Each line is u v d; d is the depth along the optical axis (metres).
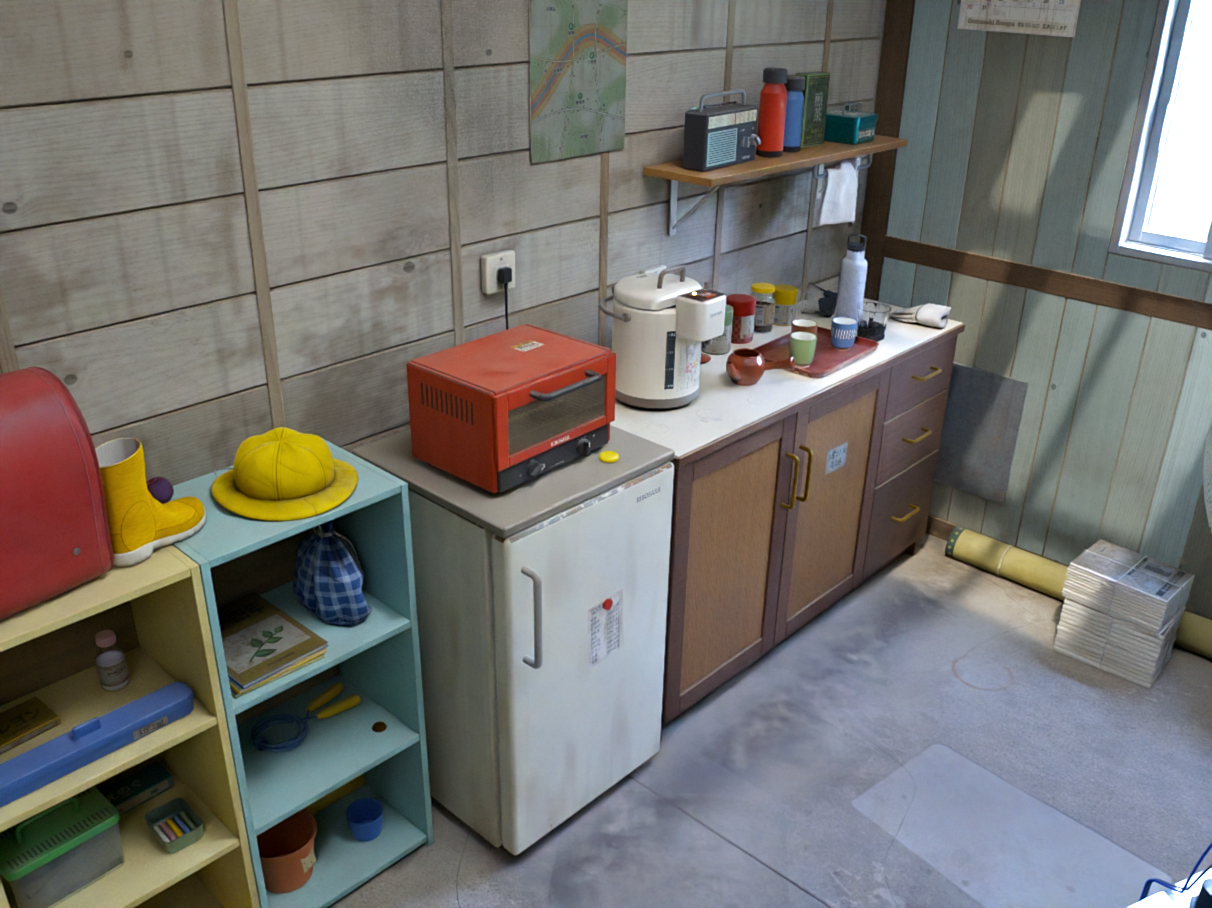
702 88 2.671
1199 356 2.847
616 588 2.197
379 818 2.276
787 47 2.874
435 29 2.047
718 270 2.949
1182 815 2.427
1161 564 2.910
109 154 1.675
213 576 2.050
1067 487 3.223
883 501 3.127
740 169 2.575
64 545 1.547
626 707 2.367
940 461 3.497
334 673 2.357
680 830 2.376
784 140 2.800
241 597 2.089
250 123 1.829
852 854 2.317
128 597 1.609
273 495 1.833
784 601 2.858
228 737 1.827
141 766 2.059
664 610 2.358
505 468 1.966
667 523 2.261
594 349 2.116
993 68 2.996
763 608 2.797
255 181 1.869
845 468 2.896
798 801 2.463
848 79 3.137
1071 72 2.855
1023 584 3.304
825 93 2.877
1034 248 3.078
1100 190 2.897
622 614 2.241
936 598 3.255
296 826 2.226
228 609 2.050
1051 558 3.329
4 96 1.539
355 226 2.054
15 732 1.725
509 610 1.973
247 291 1.929
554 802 2.274
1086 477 3.171
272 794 2.024
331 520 2.020
